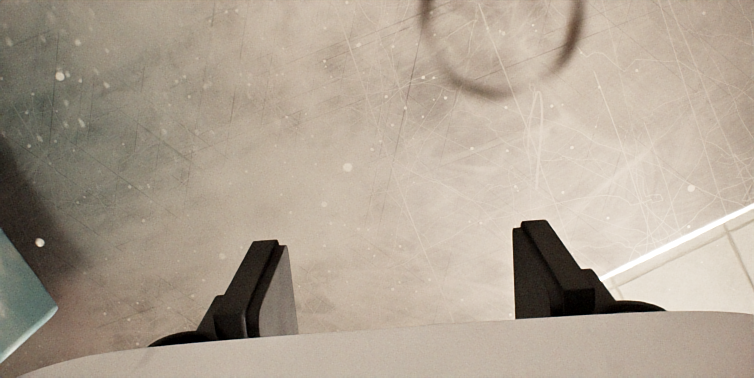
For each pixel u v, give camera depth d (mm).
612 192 249
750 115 240
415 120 244
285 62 241
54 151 251
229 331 118
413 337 78
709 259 1178
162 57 241
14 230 260
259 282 132
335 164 249
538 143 245
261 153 249
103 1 237
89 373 77
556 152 246
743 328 75
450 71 240
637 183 248
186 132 248
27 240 261
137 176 253
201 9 237
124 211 256
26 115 248
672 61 236
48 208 257
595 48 236
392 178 250
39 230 259
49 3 238
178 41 240
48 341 271
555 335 76
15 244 261
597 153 245
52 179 254
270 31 238
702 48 235
